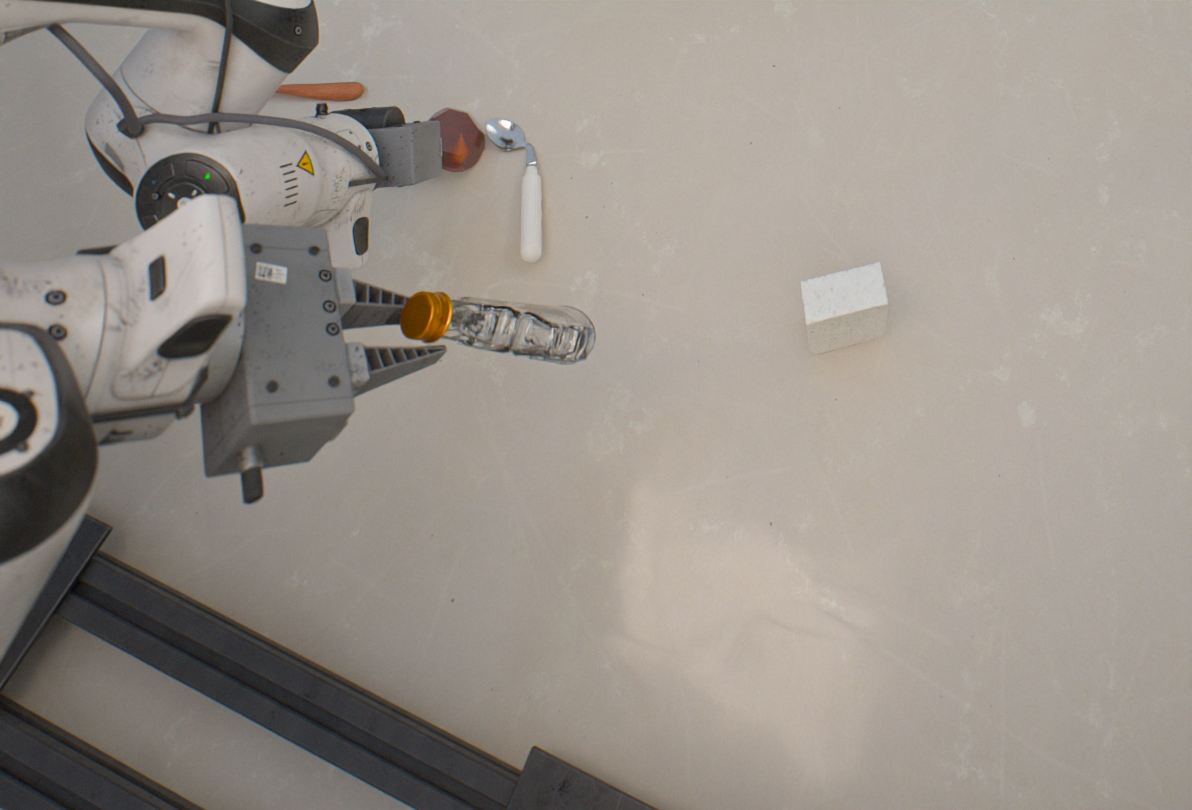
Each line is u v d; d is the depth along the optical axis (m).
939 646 0.793
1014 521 0.849
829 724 0.760
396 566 0.806
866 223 1.000
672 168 1.024
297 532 0.816
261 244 0.539
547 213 0.989
